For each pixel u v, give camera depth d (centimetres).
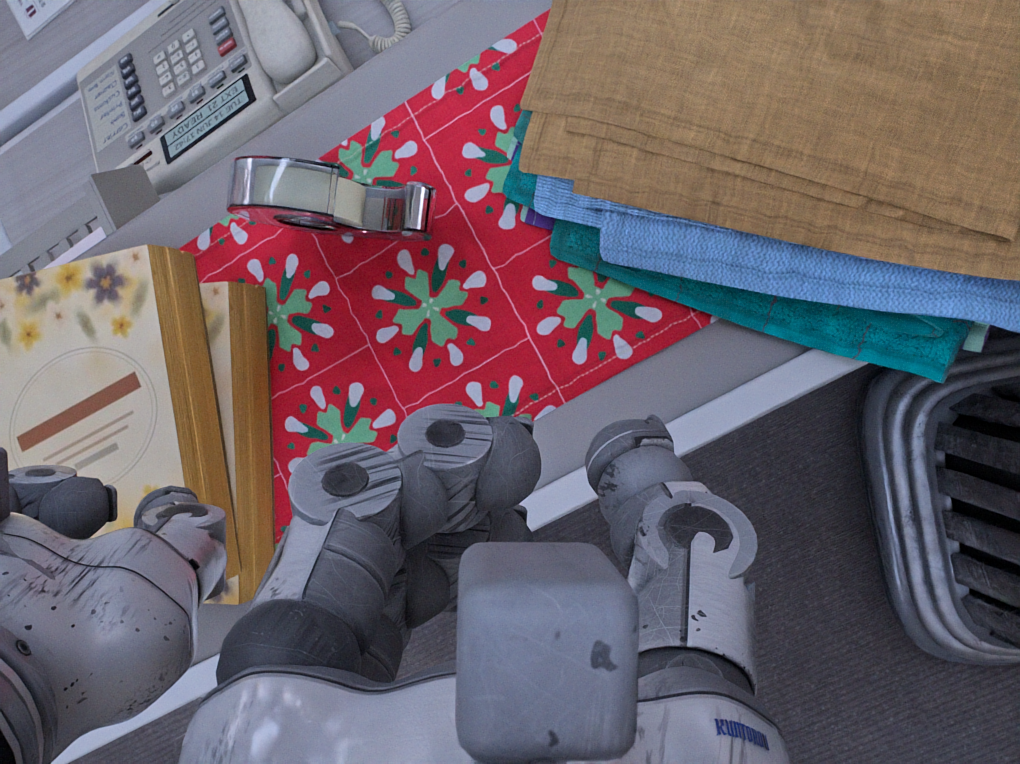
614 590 8.5
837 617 146.5
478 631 8.3
